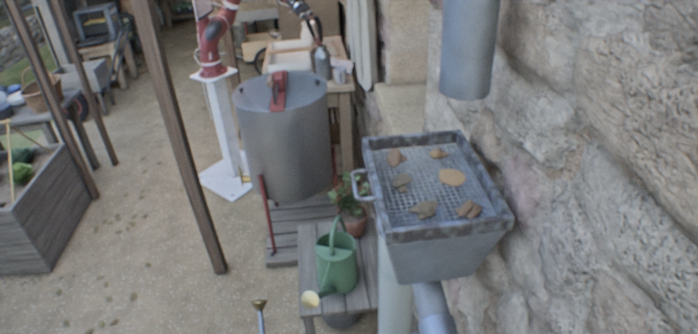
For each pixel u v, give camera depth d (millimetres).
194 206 2146
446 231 612
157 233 2776
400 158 783
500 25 622
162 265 2529
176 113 1841
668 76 318
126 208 3010
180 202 3048
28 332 2092
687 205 307
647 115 344
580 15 426
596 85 416
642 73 341
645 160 356
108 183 3294
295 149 2110
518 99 604
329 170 2378
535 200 615
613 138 399
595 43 405
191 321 2183
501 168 747
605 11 389
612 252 417
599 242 445
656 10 322
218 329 2142
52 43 4225
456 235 620
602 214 449
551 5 493
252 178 2316
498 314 745
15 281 2406
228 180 3229
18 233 2250
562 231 517
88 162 3585
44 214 2467
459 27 543
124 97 4762
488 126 767
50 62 6327
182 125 1916
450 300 1172
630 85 362
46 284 2386
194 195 2105
